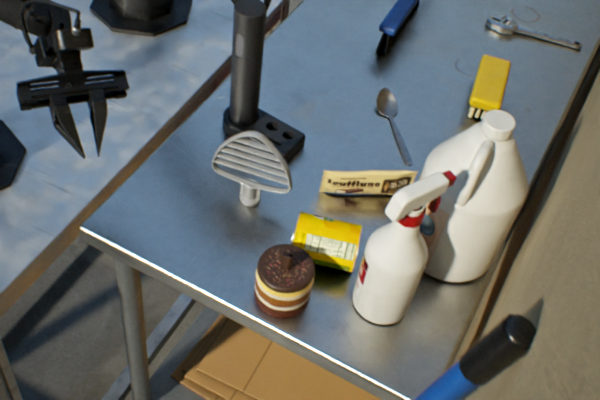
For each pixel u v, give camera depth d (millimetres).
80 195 1285
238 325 1821
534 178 1377
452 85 1523
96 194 1291
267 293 1091
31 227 1232
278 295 1082
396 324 1141
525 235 1356
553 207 973
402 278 1042
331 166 1342
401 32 1621
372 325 1135
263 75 1483
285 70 1500
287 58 1525
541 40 1651
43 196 1276
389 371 1088
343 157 1359
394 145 1393
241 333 1808
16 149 1326
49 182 1297
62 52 1045
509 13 1706
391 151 1382
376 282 1064
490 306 1382
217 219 1237
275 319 1125
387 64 1545
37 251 1203
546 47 1637
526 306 688
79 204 1273
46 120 1391
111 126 1399
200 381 1727
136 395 1646
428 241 1151
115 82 1099
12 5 1062
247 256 1194
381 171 1262
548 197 1208
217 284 1154
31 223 1237
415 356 1109
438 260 1164
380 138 1402
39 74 1469
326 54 1546
